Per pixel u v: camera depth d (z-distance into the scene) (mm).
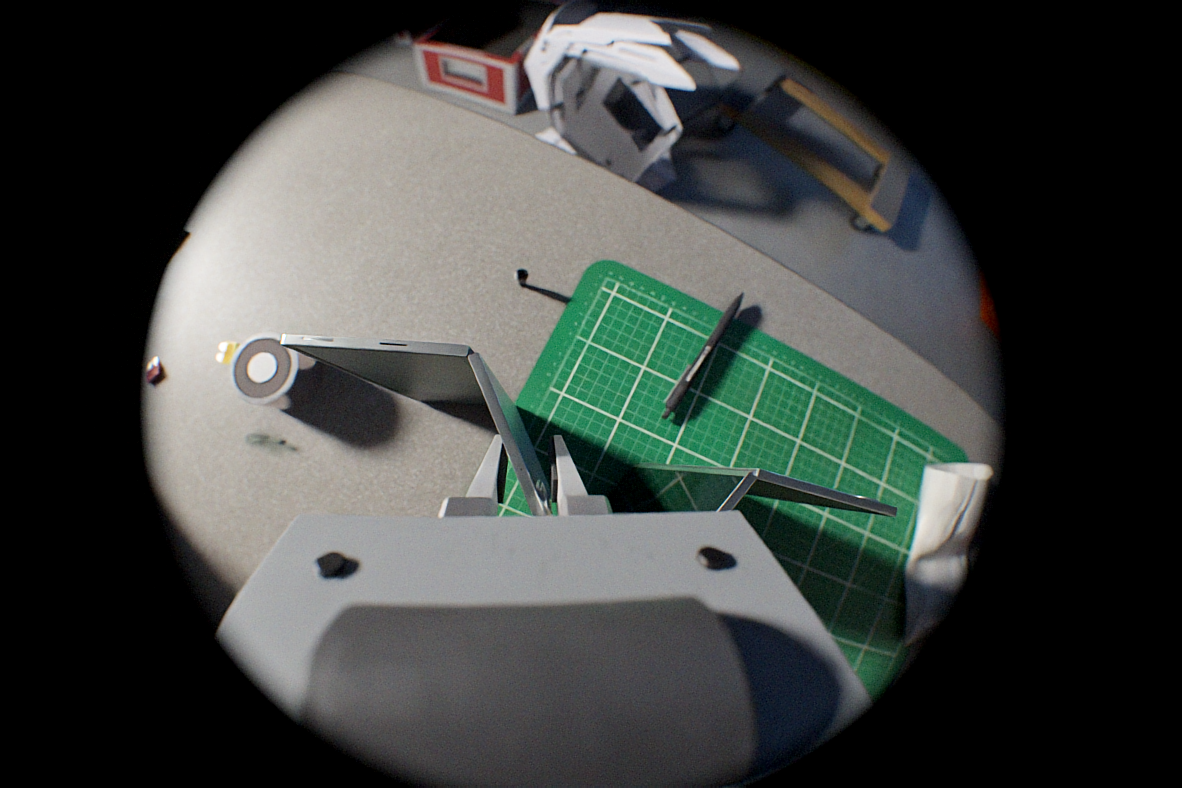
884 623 296
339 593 62
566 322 303
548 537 80
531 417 289
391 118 318
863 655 289
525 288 306
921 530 296
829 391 321
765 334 321
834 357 329
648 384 303
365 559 70
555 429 290
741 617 63
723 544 81
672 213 332
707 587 69
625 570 73
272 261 286
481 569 71
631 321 309
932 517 292
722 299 324
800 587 292
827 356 328
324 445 271
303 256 290
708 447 301
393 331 289
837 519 304
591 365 300
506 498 278
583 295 308
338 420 275
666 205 332
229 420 265
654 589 69
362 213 301
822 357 327
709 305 322
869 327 339
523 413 289
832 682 50
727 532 84
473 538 78
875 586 300
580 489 114
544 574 71
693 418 303
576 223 320
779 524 298
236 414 266
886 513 140
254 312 279
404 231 302
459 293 299
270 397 238
